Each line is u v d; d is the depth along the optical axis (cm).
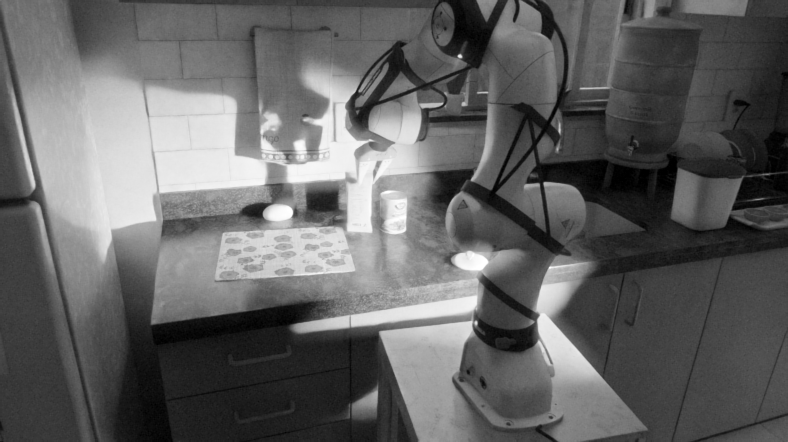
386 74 112.0
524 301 97.2
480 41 87.5
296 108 157.5
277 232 157.0
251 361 122.2
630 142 176.7
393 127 124.5
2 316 96.0
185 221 163.0
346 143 174.8
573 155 204.8
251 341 124.5
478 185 90.2
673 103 175.6
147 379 182.9
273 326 122.3
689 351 177.4
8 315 96.3
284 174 172.0
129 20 143.9
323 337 130.3
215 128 160.3
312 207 176.3
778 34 215.4
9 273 93.8
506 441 93.1
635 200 191.3
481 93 190.2
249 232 156.4
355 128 122.7
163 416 189.9
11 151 87.4
